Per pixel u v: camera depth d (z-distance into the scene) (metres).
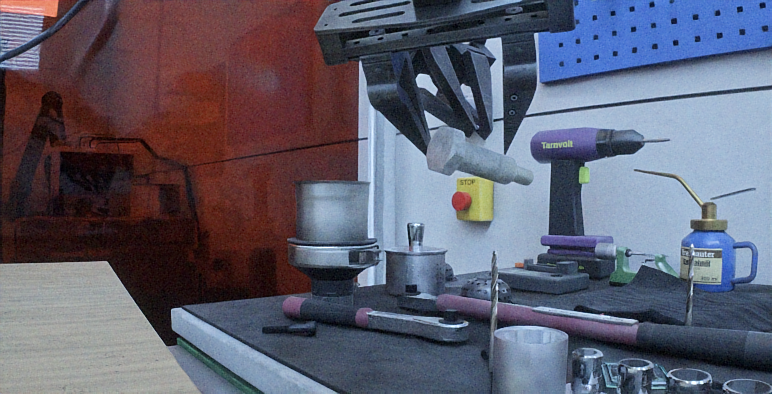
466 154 0.337
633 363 0.278
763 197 0.722
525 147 1.075
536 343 0.275
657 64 0.848
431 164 0.343
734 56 0.751
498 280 0.592
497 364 0.284
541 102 1.044
